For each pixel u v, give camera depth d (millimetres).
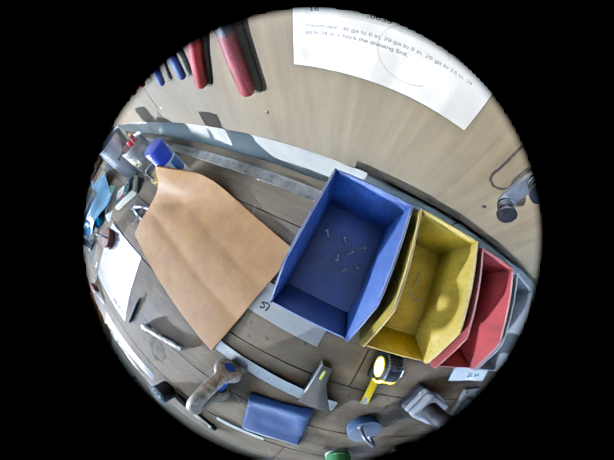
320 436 232
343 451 203
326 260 344
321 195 249
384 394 266
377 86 143
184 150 441
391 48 92
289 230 366
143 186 411
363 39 93
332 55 123
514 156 100
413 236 235
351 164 288
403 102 146
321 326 256
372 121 191
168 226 365
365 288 289
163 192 369
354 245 353
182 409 229
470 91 84
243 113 263
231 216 371
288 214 376
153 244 350
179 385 256
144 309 307
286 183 396
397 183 275
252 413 245
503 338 175
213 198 379
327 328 256
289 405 257
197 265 338
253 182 400
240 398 262
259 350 298
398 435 217
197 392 158
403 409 248
